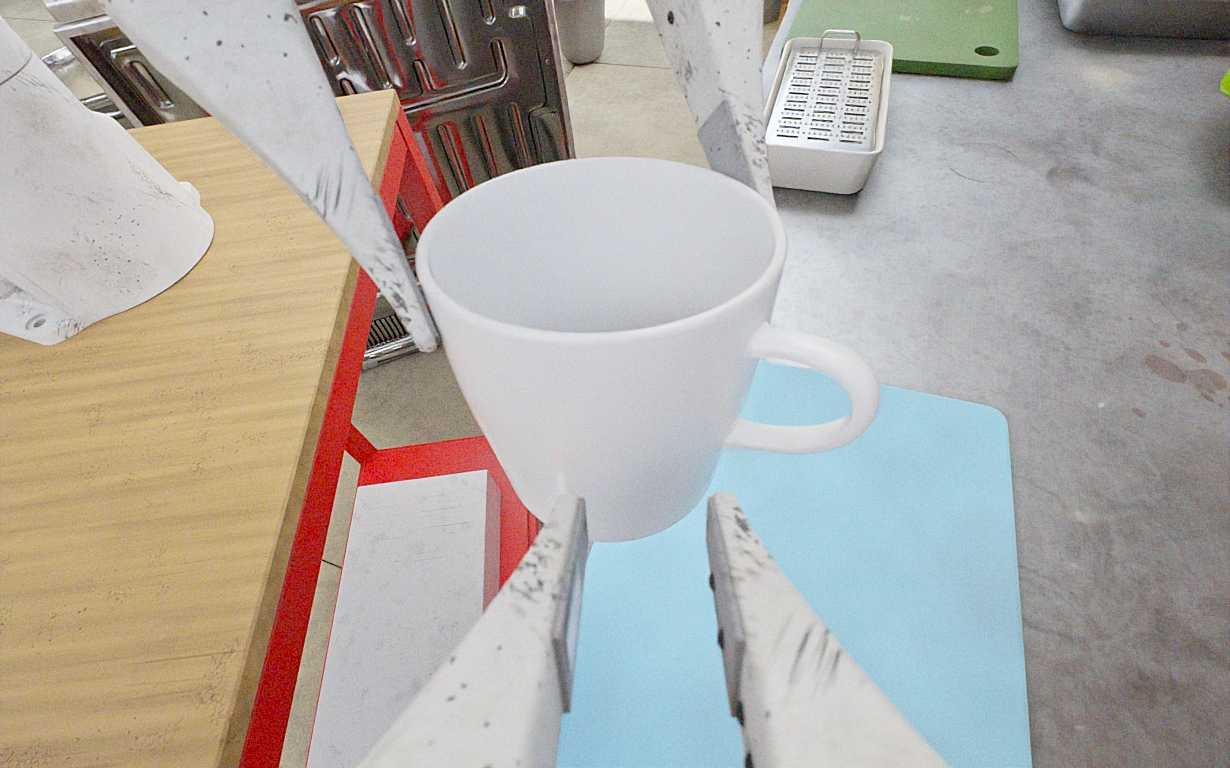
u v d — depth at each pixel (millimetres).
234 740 237
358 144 507
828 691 57
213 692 242
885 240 392
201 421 333
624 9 2703
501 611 71
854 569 261
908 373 325
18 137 324
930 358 330
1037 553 260
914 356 332
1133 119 443
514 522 1037
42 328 384
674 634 252
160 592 272
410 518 954
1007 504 271
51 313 393
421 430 1361
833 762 50
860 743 52
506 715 57
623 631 255
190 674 248
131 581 277
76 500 309
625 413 106
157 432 332
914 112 480
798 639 64
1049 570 255
